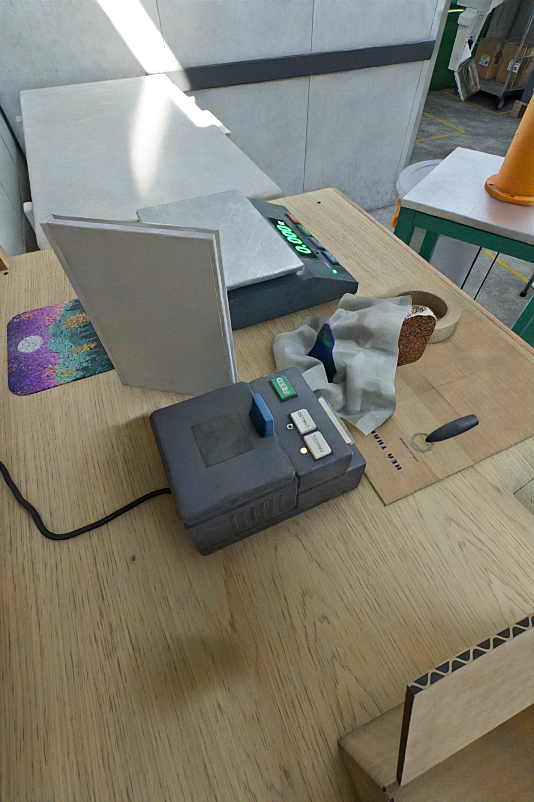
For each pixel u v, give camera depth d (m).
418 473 0.405
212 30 1.581
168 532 0.373
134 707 0.291
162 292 0.350
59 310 0.577
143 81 1.497
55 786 0.265
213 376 0.438
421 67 2.044
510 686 0.140
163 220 0.582
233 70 1.694
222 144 1.092
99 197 0.894
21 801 0.260
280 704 0.292
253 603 0.334
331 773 0.268
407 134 2.302
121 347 0.426
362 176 2.386
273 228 0.606
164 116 1.242
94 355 0.518
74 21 1.404
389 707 0.290
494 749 0.272
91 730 0.283
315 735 0.281
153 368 0.447
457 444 0.427
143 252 0.318
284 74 1.786
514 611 0.329
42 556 0.359
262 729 0.283
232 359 0.431
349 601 0.335
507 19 4.149
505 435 0.434
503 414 0.452
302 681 0.300
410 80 2.070
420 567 0.352
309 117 1.995
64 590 0.341
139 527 0.376
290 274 0.528
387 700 0.293
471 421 0.421
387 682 0.300
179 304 0.358
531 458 0.421
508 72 3.788
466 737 0.155
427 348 0.520
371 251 0.676
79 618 0.328
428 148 3.269
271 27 1.655
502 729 0.279
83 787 0.264
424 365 0.500
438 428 0.425
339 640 0.317
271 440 0.314
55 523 0.379
